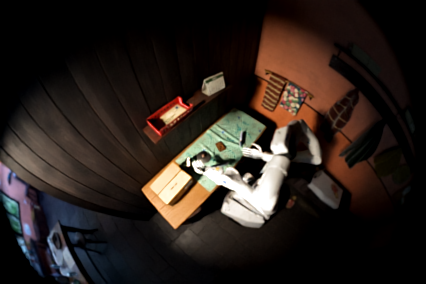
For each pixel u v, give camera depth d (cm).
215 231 153.9
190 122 110.3
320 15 42.0
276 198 46.2
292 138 53.5
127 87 51.7
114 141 62.5
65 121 33.1
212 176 84.2
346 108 73.5
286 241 135.7
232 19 65.4
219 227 156.6
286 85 125.7
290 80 117.6
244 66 118.8
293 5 52.2
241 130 136.5
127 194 95.7
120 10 23.8
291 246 129.9
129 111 60.6
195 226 158.0
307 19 54.9
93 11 15.8
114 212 91.5
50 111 24.5
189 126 112.6
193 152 124.7
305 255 116.1
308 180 137.9
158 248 139.4
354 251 79.9
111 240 136.6
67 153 39.5
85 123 42.8
